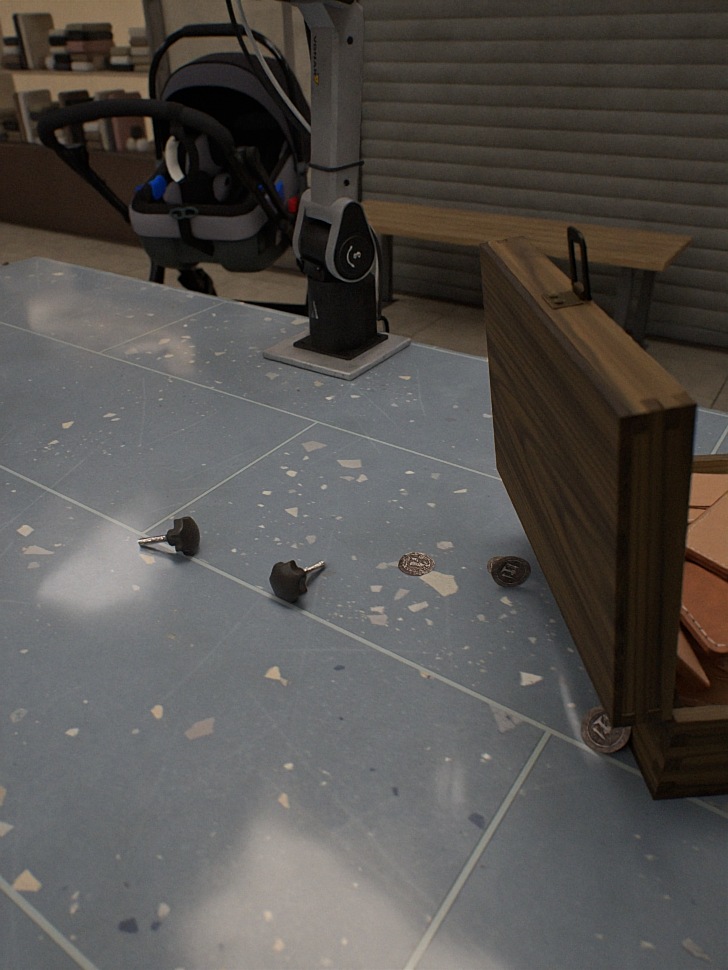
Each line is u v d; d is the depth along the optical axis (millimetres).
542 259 450
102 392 877
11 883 377
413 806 408
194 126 1533
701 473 597
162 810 410
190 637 525
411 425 788
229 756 439
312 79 815
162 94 1989
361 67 795
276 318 1079
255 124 2264
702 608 423
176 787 422
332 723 458
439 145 3247
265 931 354
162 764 435
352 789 418
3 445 772
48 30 4540
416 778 423
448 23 2997
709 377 2733
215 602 556
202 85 1894
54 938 354
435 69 3107
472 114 3104
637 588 327
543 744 441
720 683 439
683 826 395
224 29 1880
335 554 602
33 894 372
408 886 371
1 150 4884
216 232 1870
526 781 420
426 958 342
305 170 2028
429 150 3278
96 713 469
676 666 381
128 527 641
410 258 3571
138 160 4250
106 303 1156
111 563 599
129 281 1251
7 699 480
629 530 310
